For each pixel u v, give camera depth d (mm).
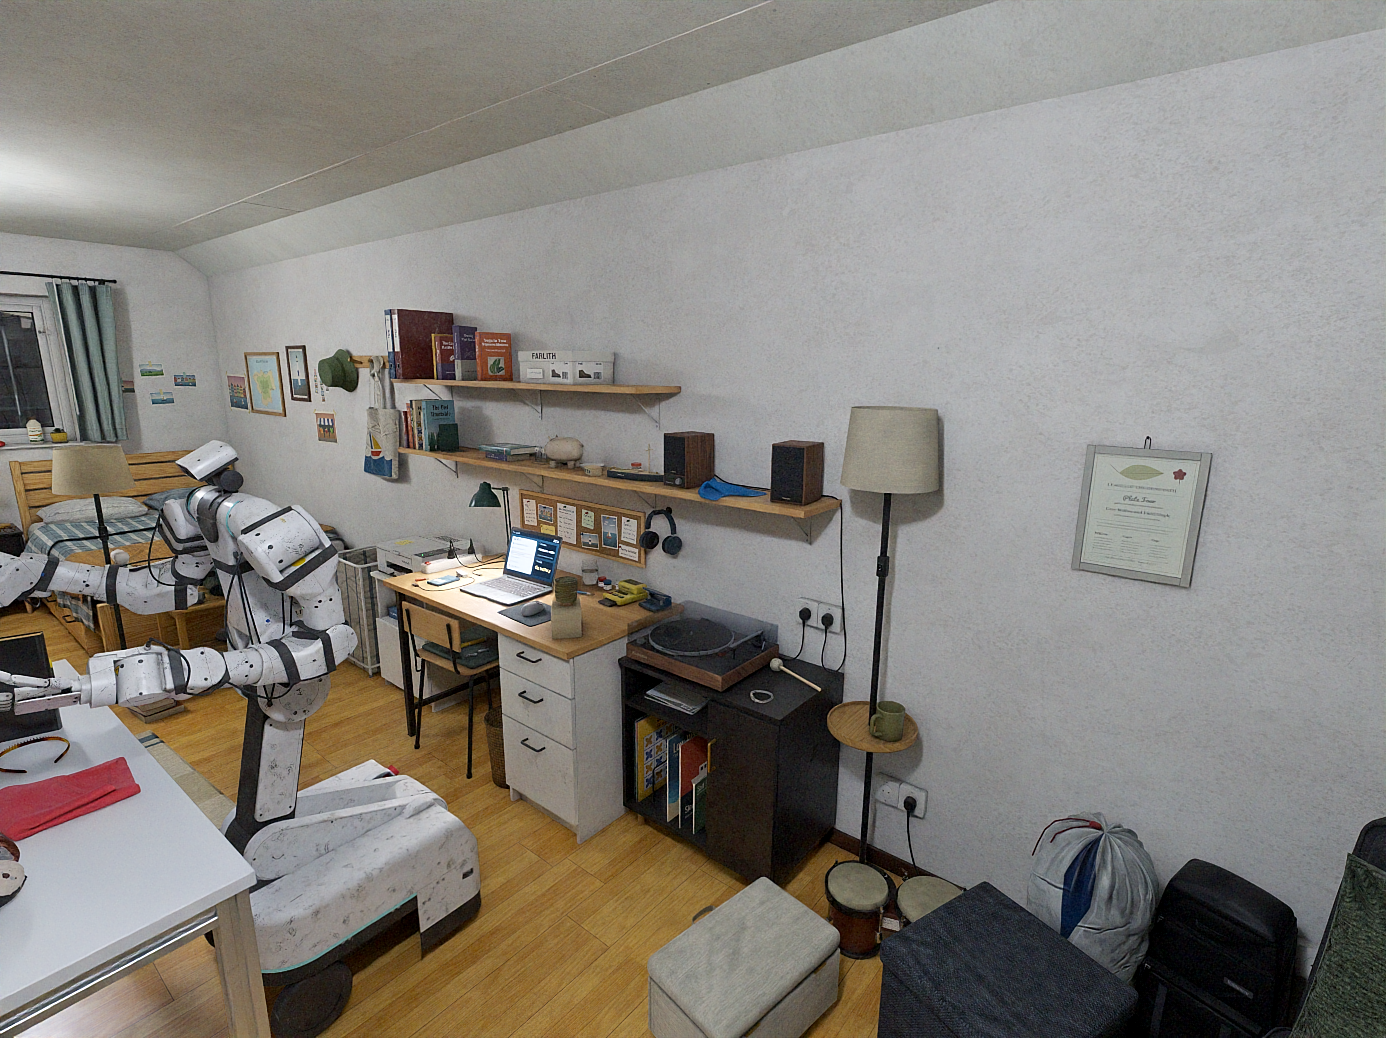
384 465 3886
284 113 2269
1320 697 1527
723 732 2094
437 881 1908
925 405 1975
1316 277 1422
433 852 1886
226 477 1543
